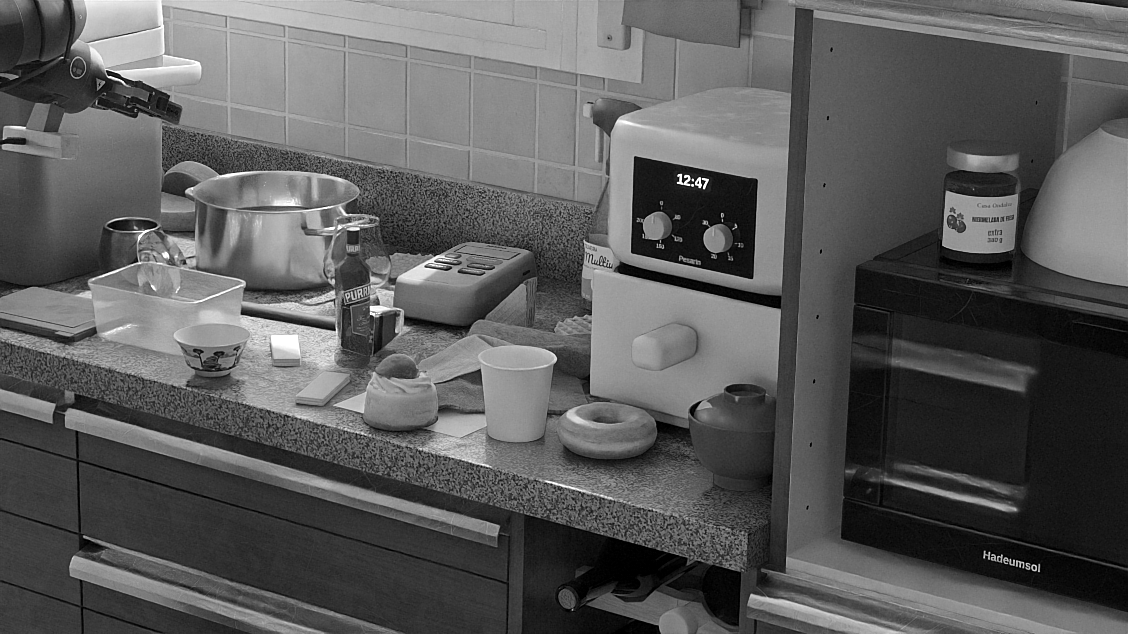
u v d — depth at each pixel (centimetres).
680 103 293.3
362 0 353.8
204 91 371.7
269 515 299.7
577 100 337.7
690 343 281.2
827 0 247.9
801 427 262.6
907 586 258.5
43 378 311.6
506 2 341.1
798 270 256.7
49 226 333.3
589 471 277.3
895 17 243.1
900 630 255.9
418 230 353.6
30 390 315.7
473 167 348.9
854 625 257.9
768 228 276.0
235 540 303.2
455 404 292.4
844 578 261.7
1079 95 299.9
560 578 287.4
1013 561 255.3
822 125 255.0
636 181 283.7
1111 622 251.4
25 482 320.3
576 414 282.6
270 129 366.6
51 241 334.1
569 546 287.7
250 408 294.6
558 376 303.7
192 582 308.8
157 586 309.5
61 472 316.4
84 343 313.7
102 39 335.3
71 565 316.2
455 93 347.8
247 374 304.3
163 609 312.1
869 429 260.9
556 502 274.0
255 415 294.4
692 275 282.8
